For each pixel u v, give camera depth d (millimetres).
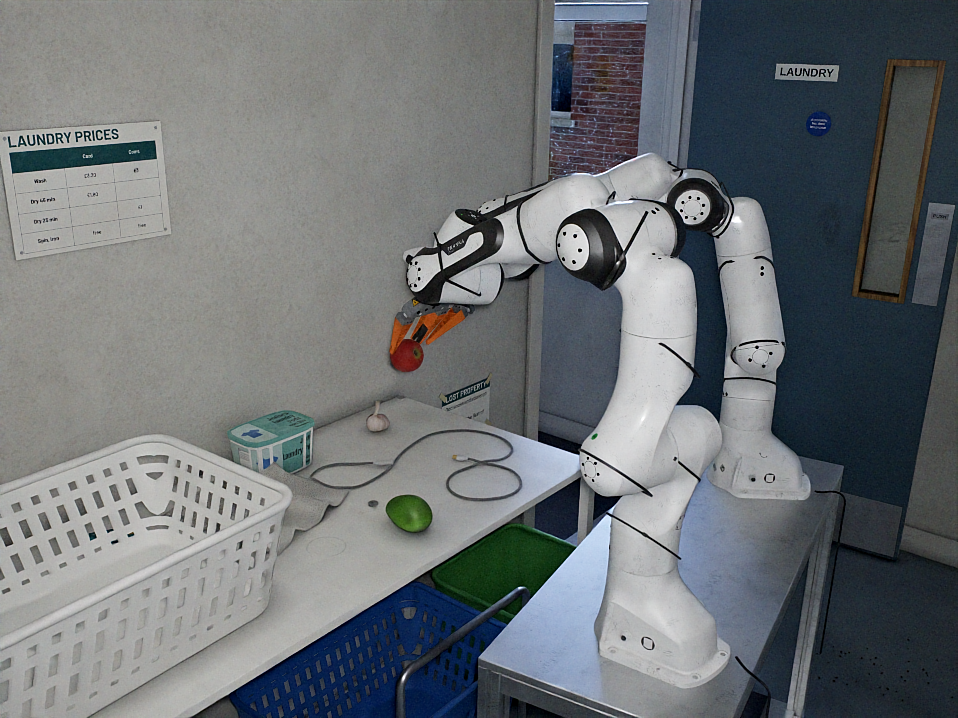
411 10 2139
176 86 1721
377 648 2383
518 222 1498
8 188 1524
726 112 3207
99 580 1572
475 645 2325
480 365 2652
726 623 1572
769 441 2009
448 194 2381
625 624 1473
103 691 1265
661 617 1442
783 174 3162
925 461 3282
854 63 2951
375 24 2064
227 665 1371
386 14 2082
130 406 1795
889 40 2881
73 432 1714
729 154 3241
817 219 3142
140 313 1767
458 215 1711
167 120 1722
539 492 1903
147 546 1671
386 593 1572
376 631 2551
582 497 2068
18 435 1633
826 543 2193
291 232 2009
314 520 1769
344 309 2184
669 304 1316
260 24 1832
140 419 1819
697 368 3526
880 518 3306
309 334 2115
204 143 1794
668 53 3336
